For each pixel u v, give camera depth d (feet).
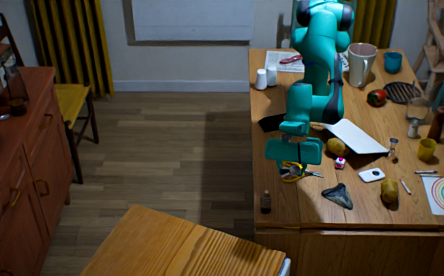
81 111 12.917
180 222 6.637
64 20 11.968
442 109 7.593
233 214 10.239
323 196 7.090
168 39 12.320
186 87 13.390
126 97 13.334
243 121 12.480
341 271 7.137
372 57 8.617
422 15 12.051
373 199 7.029
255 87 9.036
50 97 8.834
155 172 11.195
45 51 12.379
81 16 11.697
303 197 7.083
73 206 10.488
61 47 12.137
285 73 9.424
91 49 12.304
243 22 11.983
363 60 8.622
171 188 10.818
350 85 9.092
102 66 12.574
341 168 7.473
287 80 9.250
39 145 8.323
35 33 12.505
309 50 6.571
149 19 12.023
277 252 6.252
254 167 7.555
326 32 6.521
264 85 8.961
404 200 7.004
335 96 6.326
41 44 12.200
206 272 6.052
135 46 12.791
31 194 8.002
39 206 8.339
